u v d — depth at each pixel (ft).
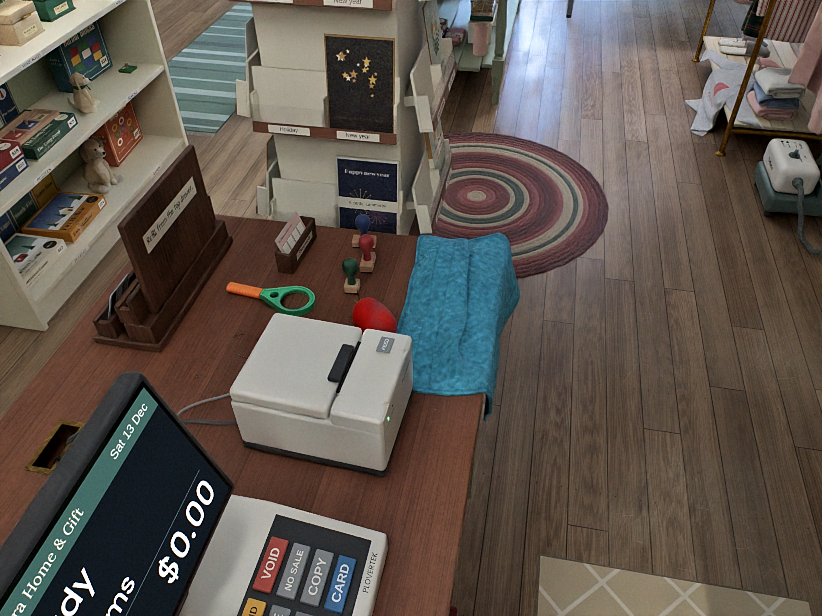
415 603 2.385
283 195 4.798
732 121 9.979
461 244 3.744
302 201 4.794
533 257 8.555
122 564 1.787
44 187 8.687
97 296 8.127
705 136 10.806
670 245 8.731
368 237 3.629
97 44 9.001
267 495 2.711
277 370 2.683
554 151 10.493
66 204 8.592
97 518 1.728
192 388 3.129
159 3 15.663
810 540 5.721
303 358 2.729
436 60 4.648
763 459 6.321
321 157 4.647
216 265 3.760
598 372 7.140
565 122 11.203
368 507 2.666
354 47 3.981
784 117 10.115
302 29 4.049
